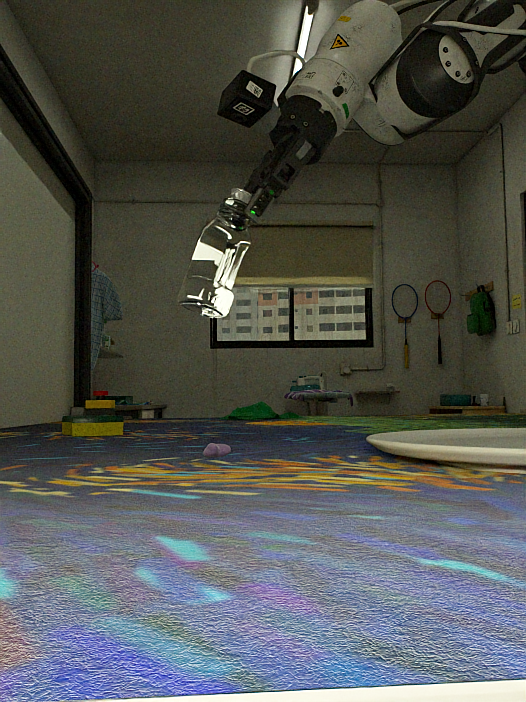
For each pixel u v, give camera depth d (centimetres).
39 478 39.1
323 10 320.4
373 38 81.6
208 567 17.5
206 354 508.4
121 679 10.5
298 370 512.2
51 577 16.7
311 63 80.8
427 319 522.0
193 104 419.7
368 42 81.3
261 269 512.2
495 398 458.3
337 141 482.5
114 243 510.1
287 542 20.5
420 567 17.3
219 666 11.0
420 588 15.3
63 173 167.1
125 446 67.2
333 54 80.4
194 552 19.3
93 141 476.9
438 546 19.7
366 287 516.2
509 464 35.2
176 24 330.7
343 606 14.1
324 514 25.5
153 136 469.3
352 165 527.4
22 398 136.5
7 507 28.2
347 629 12.7
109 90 399.5
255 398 508.3
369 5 82.9
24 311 138.3
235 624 13.0
